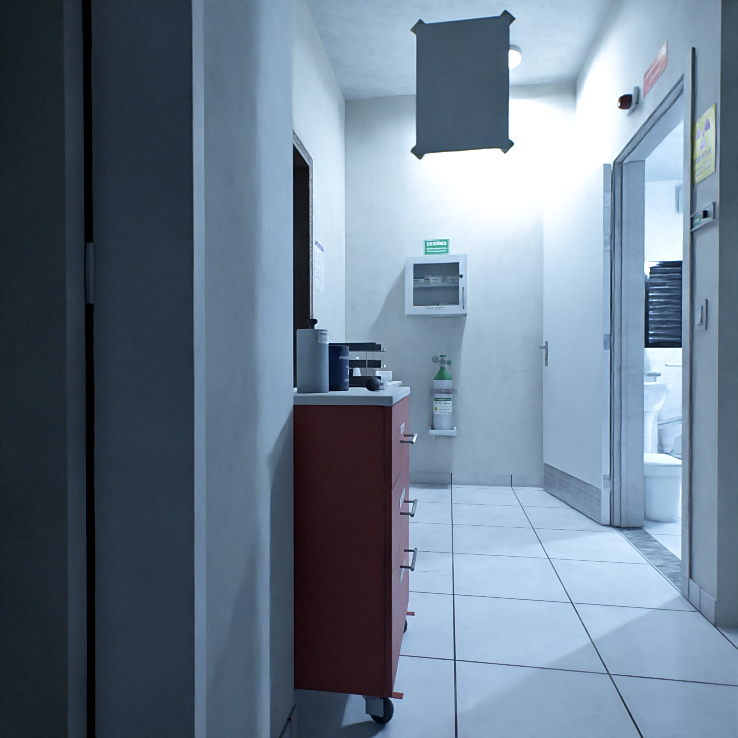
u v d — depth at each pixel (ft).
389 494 4.016
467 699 4.483
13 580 2.402
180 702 2.406
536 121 12.300
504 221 12.439
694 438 6.276
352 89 12.518
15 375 2.389
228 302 2.795
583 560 7.694
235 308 2.886
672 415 18.722
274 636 3.538
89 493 3.664
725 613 5.743
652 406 10.918
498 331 12.486
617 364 9.304
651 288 18.834
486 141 3.711
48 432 2.354
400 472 4.714
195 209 2.393
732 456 5.716
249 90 3.090
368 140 12.945
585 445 9.970
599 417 9.423
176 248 2.388
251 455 3.121
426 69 3.774
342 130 12.759
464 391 12.628
